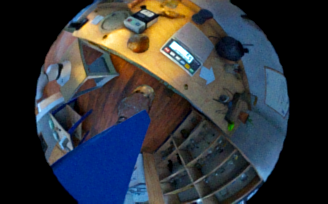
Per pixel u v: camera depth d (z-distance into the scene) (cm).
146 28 24.4
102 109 119.5
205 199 37.6
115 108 125.0
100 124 128.9
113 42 24.4
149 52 31.0
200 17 18.6
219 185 52.7
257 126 52.2
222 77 43.9
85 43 28.4
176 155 131.0
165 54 30.7
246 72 39.1
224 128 69.1
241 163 49.0
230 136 85.9
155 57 32.5
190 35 25.1
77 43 17.8
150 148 179.3
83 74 31.2
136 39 22.4
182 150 132.0
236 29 13.5
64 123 69.2
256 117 58.4
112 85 109.5
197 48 28.4
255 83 35.7
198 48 28.5
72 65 24.3
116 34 22.7
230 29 17.7
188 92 43.0
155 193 85.9
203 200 36.2
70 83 28.8
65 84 26.7
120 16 16.9
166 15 20.8
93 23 12.0
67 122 73.1
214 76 42.4
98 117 122.8
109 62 82.8
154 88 127.1
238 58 24.0
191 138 125.0
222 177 59.5
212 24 24.1
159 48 31.0
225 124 66.5
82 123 116.8
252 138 53.6
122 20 18.9
